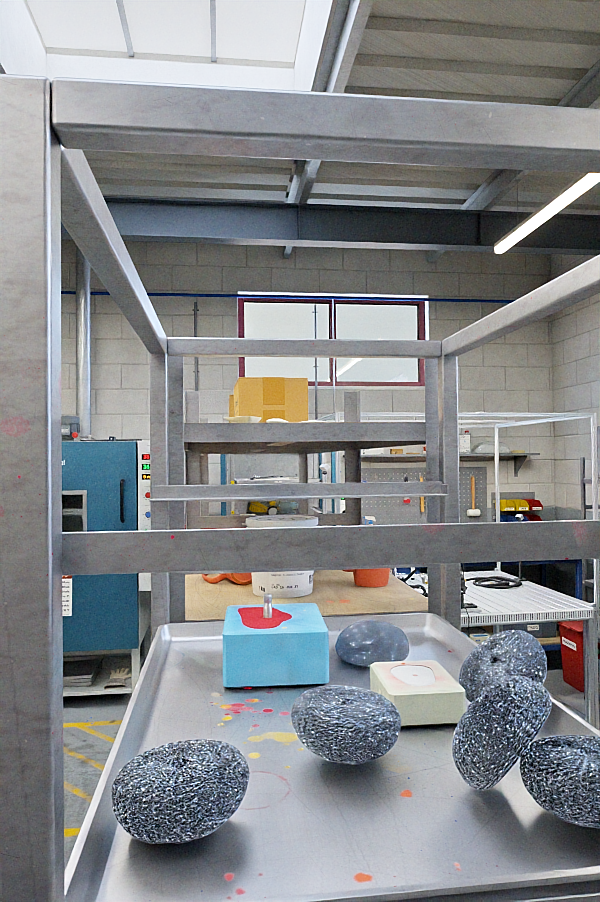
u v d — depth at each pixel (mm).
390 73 2983
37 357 294
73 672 4474
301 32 3443
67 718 4101
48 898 291
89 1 3275
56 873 296
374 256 5420
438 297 5482
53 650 296
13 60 3045
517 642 648
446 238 4359
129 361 5161
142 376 5171
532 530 346
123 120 301
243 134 308
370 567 1013
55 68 3632
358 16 2420
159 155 3760
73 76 3644
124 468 4215
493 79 3038
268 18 3420
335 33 2692
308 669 717
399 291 5441
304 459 2746
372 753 514
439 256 5317
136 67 3687
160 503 924
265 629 724
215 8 3296
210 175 4033
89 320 4780
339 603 1087
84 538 318
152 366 926
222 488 933
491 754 483
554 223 4456
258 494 939
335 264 5379
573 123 328
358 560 334
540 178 4125
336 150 323
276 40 3601
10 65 3001
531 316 707
